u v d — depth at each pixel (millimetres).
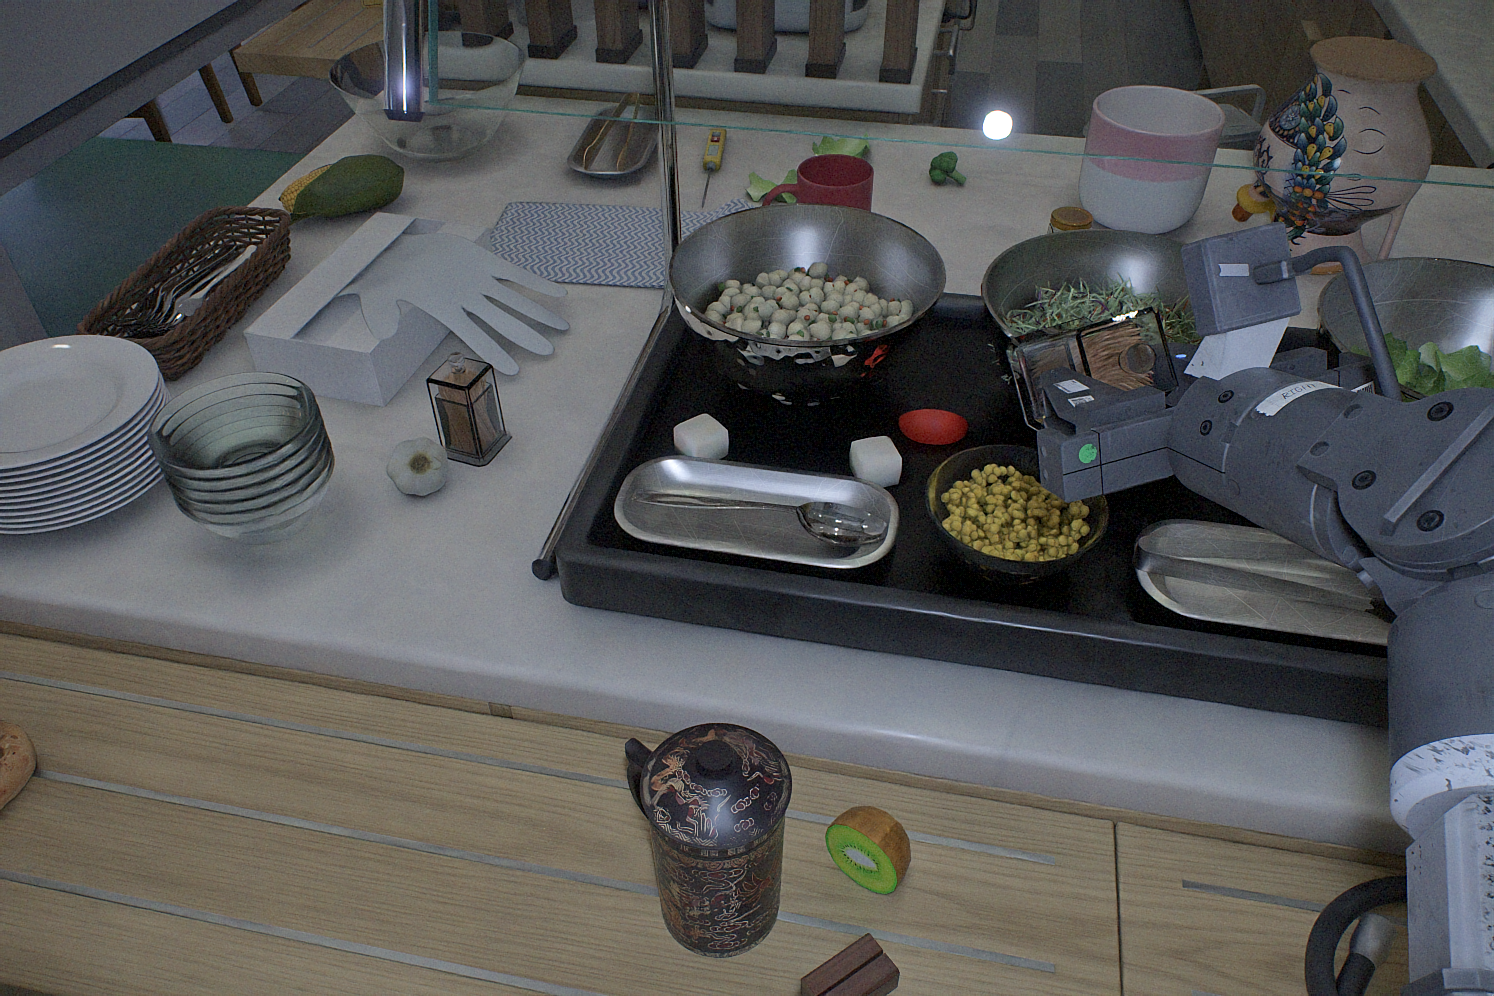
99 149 2810
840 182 1229
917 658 800
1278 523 400
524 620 831
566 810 766
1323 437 368
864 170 1201
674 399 963
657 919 705
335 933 700
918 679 786
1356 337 947
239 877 730
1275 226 422
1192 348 531
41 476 850
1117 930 699
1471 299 933
